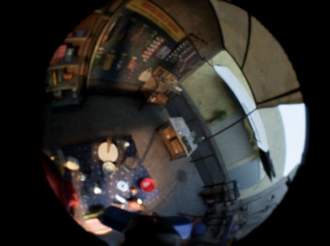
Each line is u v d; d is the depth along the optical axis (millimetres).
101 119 1079
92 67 591
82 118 768
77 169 188
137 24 388
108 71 879
